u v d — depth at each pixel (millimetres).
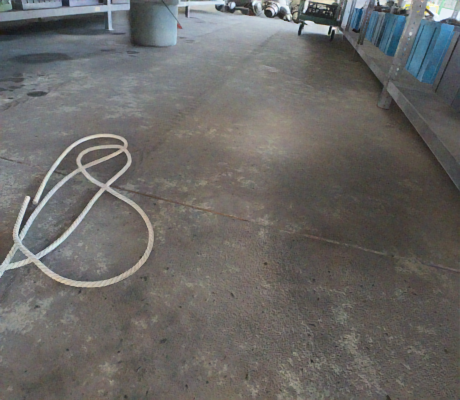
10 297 375
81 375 313
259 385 329
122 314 380
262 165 740
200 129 869
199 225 537
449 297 463
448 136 730
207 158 735
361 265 502
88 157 677
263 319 399
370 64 1637
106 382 311
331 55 2365
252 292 433
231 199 611
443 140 699
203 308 402
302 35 3325
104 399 298
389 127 1100
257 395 320
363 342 386
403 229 597
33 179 586
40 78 1099
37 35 1778
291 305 422
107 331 358
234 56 1810
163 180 637
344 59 2290
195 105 1026
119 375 319
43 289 392
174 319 384
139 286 418
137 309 388
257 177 691
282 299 429
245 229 543
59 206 531
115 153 692
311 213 605
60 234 477
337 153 851
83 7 1852
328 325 402
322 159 807
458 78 974
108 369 323
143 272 438
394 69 1203
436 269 513
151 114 920
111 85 1109
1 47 1451
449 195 737
